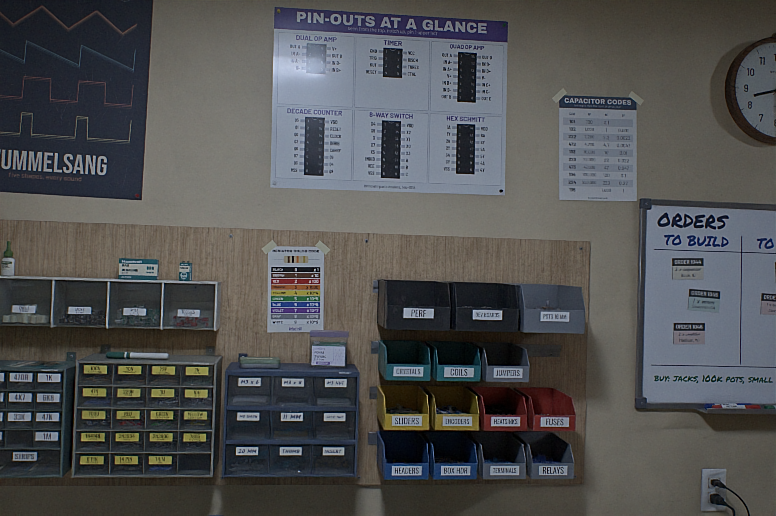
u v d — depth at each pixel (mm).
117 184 1892
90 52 1890
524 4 2031
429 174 1991
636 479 2048
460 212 2000
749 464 2090
